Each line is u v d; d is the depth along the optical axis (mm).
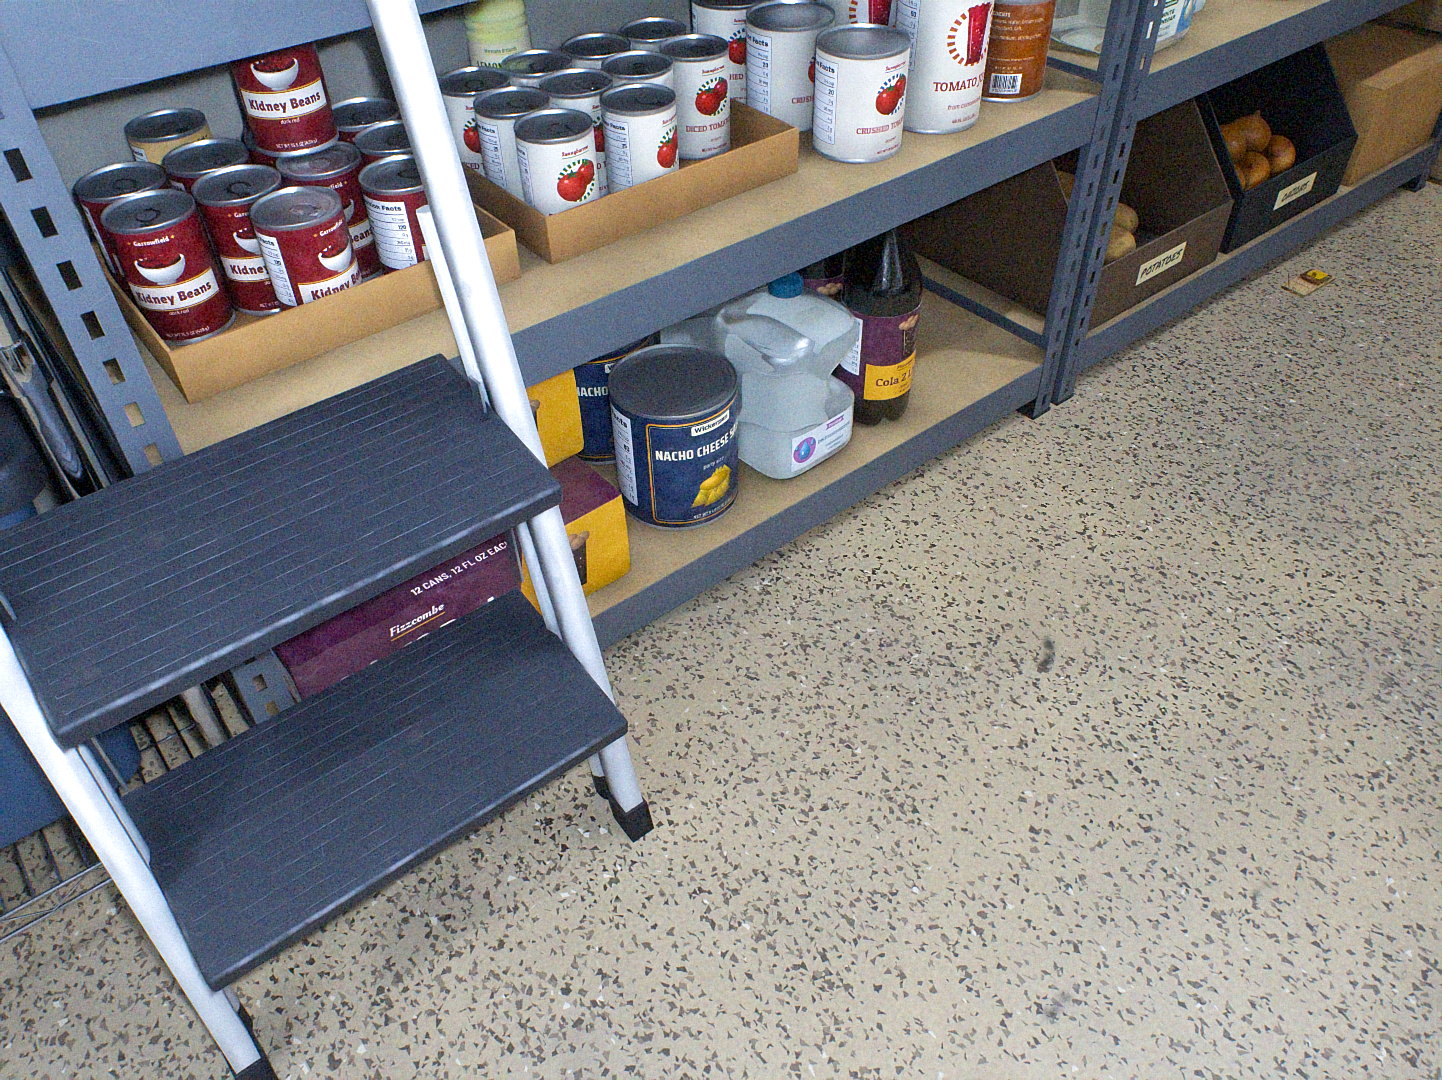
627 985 1054
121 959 1086
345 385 937
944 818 1181
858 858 1148
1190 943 1070
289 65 959
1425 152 2168
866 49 1182
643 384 1322
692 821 1186
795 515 1429
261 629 741
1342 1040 998
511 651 1028
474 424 881
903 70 1191
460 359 966
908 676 1329
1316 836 1153
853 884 1126
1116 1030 1010
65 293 733
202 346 902
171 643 727
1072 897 1109
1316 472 1592
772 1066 994
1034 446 1654
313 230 916
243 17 716
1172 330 1882
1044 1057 994
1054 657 1345
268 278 997
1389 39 2107
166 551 777
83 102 1095
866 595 1432
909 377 1499
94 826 797
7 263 1109
